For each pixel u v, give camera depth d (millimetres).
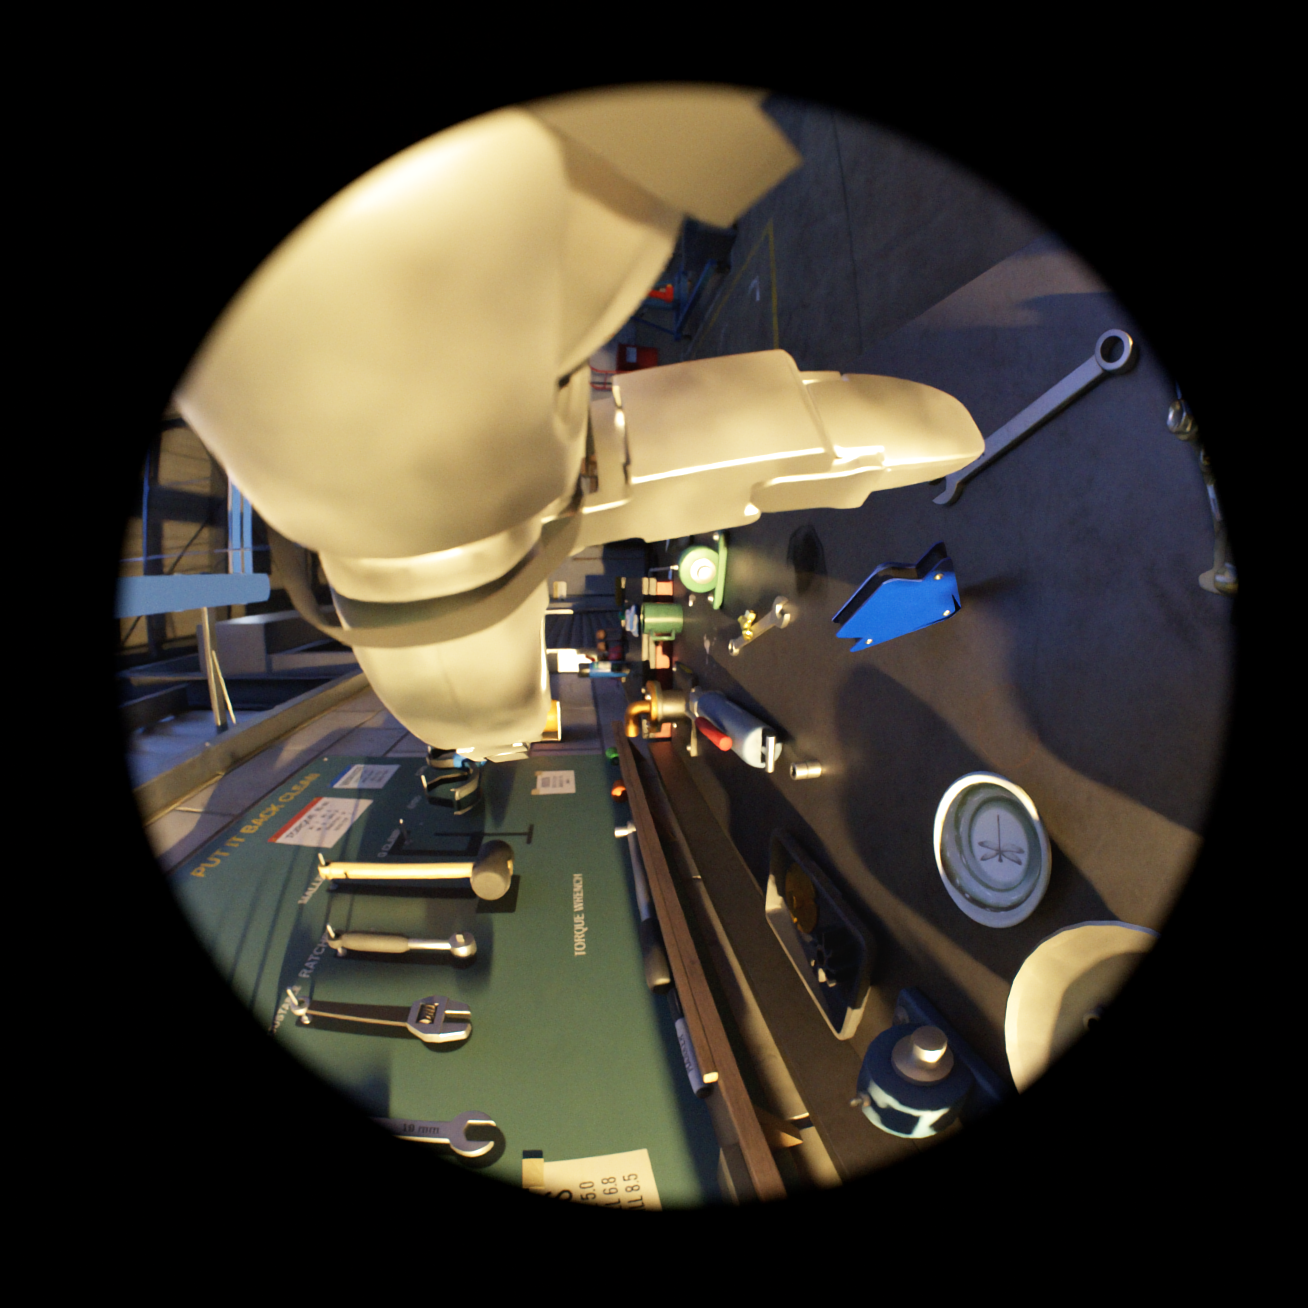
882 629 309
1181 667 145
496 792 1021
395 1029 385
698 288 3655
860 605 283
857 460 82
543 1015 443
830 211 1786
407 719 87
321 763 1078
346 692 1814
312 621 57
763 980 487
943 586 263
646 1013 457
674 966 430
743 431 76
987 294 228
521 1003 456
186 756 864
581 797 1023
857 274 1687
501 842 689
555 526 83
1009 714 251
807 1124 325
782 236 2335
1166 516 148
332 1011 363
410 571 61
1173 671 149
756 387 79
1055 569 216
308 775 996
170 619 3784
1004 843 237
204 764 906
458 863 646
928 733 327
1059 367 192
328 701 1649
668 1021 446
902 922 337
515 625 79
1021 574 240
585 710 1794
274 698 2197
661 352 6636
